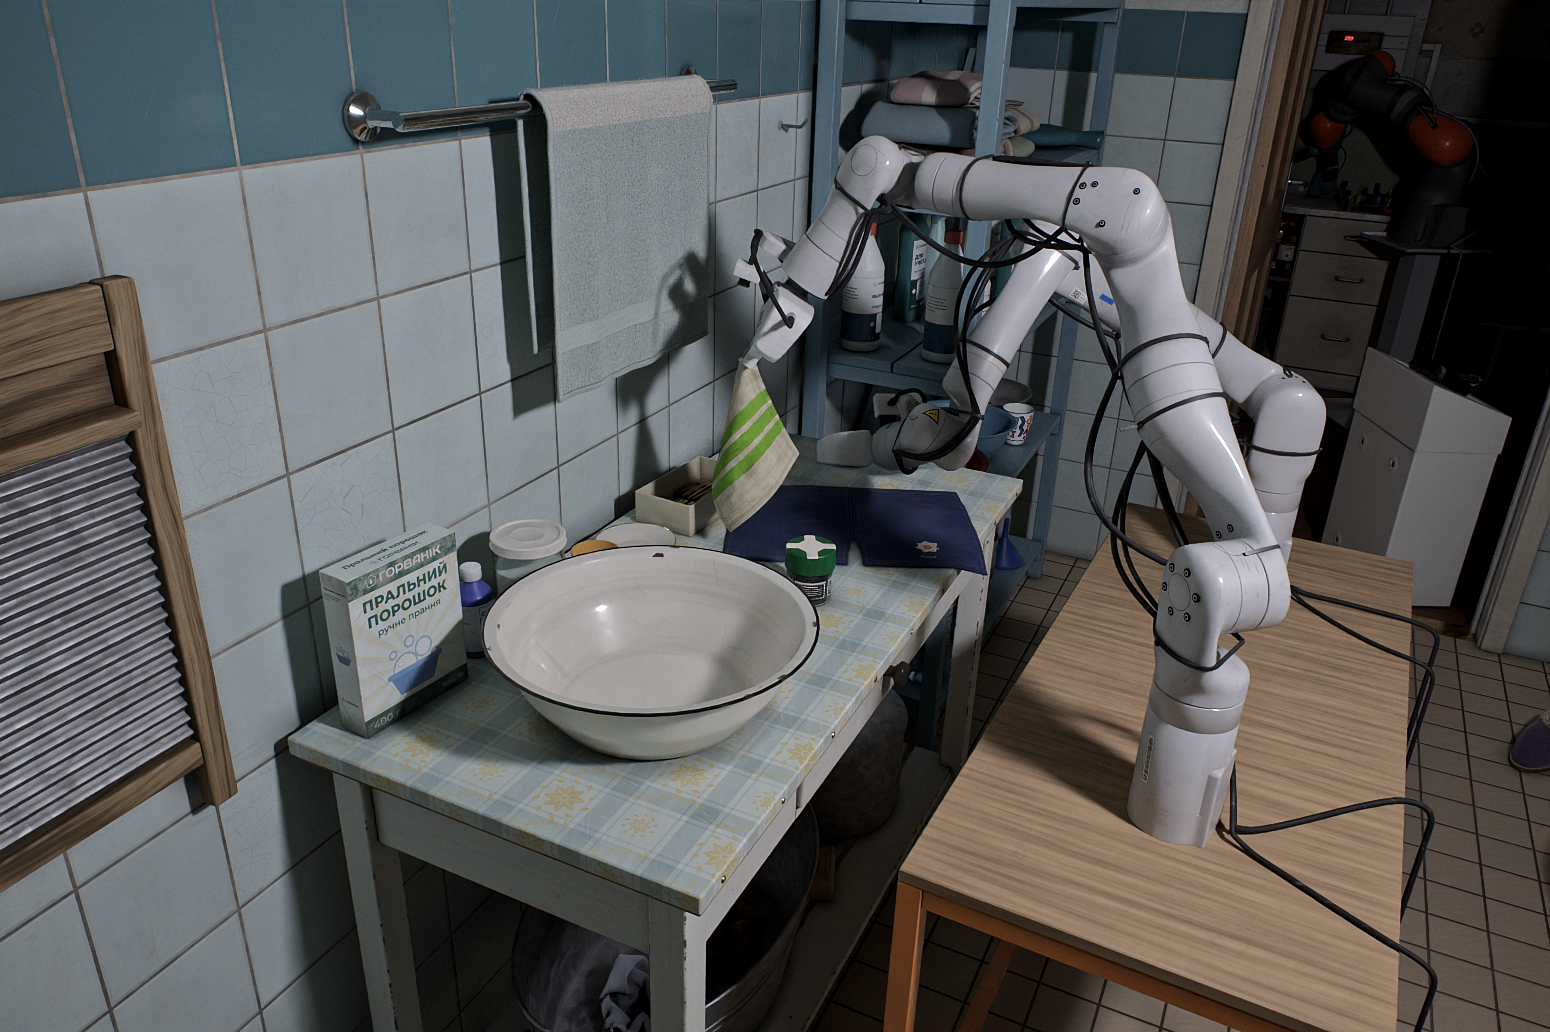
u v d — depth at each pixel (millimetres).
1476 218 4889
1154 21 2809
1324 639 1617
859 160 1382
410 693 1242
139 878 1098
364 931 1323
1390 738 1401
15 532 891
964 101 2061
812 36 2024
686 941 1082
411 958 1368
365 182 1170
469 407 1392
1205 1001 1049
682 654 1374
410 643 1224
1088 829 1229
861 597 1524
